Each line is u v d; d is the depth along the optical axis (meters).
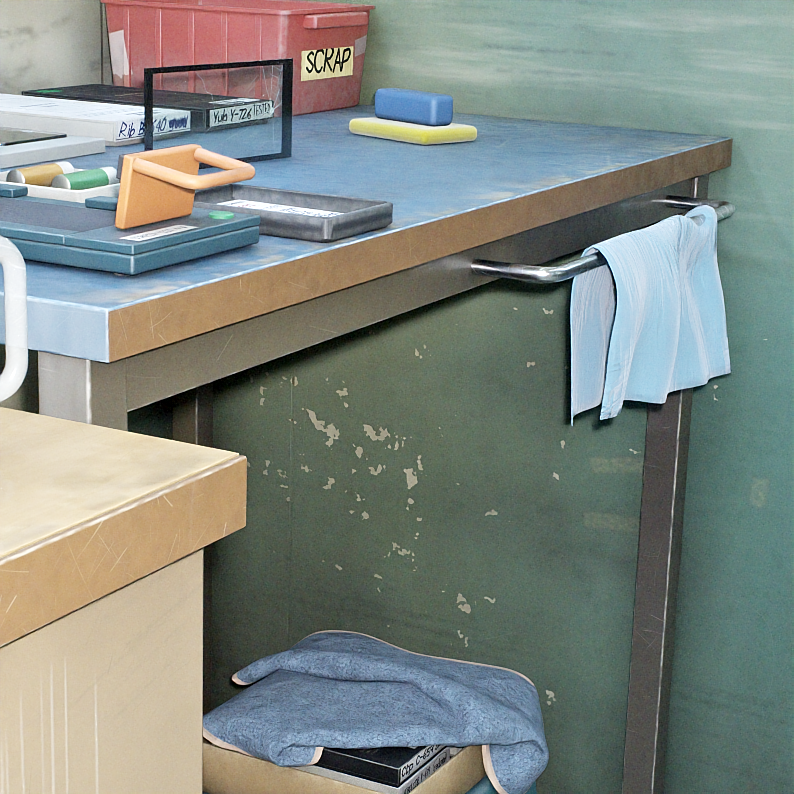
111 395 0.853
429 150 1.391
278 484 1.851
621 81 1.589
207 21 1.575
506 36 1.631
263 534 1.873
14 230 0.908
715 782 1.689
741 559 1.630
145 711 0.738
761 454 1.600
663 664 1.642
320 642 1.688
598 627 1.712
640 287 1.244
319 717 1.535
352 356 1.777
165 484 0.706
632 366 1.282
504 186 1.221
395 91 1.458
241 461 0.743
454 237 1.108
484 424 1.724
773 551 1.614
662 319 1.282
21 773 0.672
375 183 1.215
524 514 1.724
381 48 1.692
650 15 1.564
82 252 0.891
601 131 1.550
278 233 1.004
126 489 0.697
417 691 1.589
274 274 0.933
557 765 1.765
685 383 1.363
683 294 1.357
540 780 1.778
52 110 1.398
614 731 1.728
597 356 1.289
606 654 1.714
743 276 1.574
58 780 0.693
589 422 1.672
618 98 1.593
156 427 1.849
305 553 1.853
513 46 1.629
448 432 1.745
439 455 1.755
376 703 1.567
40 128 1.375
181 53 1.597
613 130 1.561
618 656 1.709
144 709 0.737
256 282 0.920
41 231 0.903
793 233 1.545
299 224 0.996
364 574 1.825
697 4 1.543
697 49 1.551
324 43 1.603
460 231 1.114
